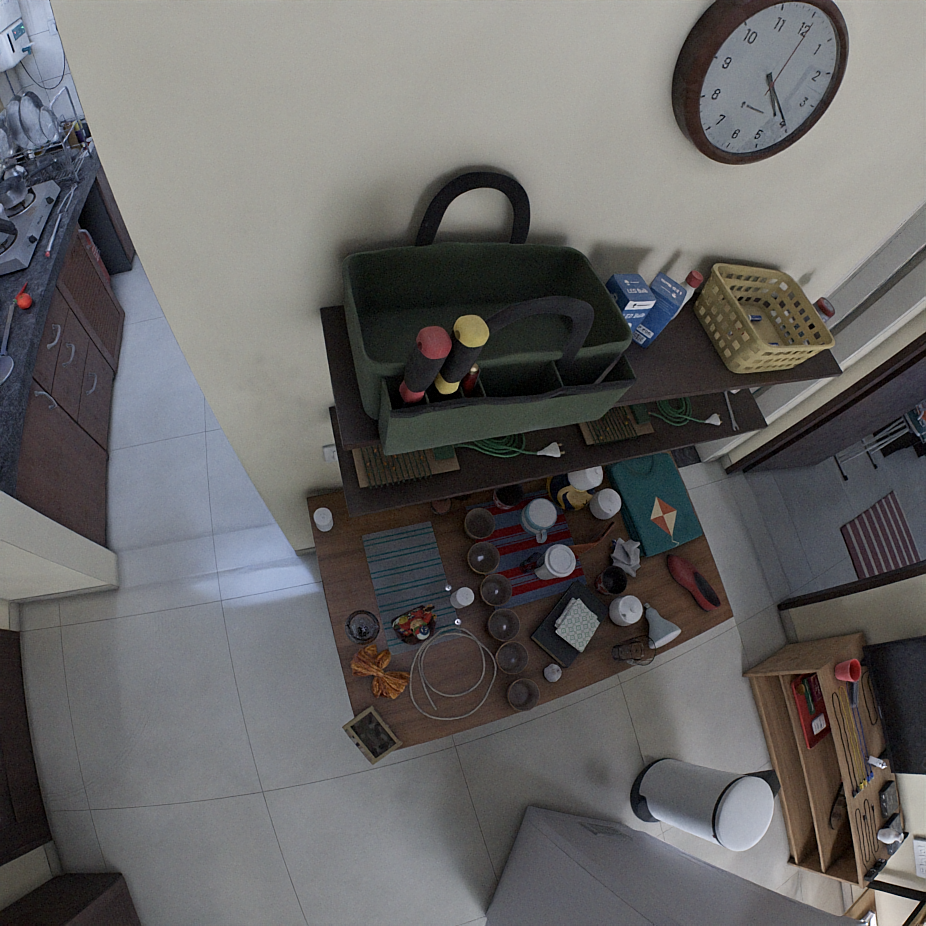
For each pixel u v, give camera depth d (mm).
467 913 1420
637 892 834
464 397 497
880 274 1295
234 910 1244
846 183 597
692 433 1094
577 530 1419
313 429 989
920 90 382
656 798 1616
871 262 1315
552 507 1354
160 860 1262
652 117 459
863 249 814
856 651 1670
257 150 393
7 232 1140
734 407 1171
